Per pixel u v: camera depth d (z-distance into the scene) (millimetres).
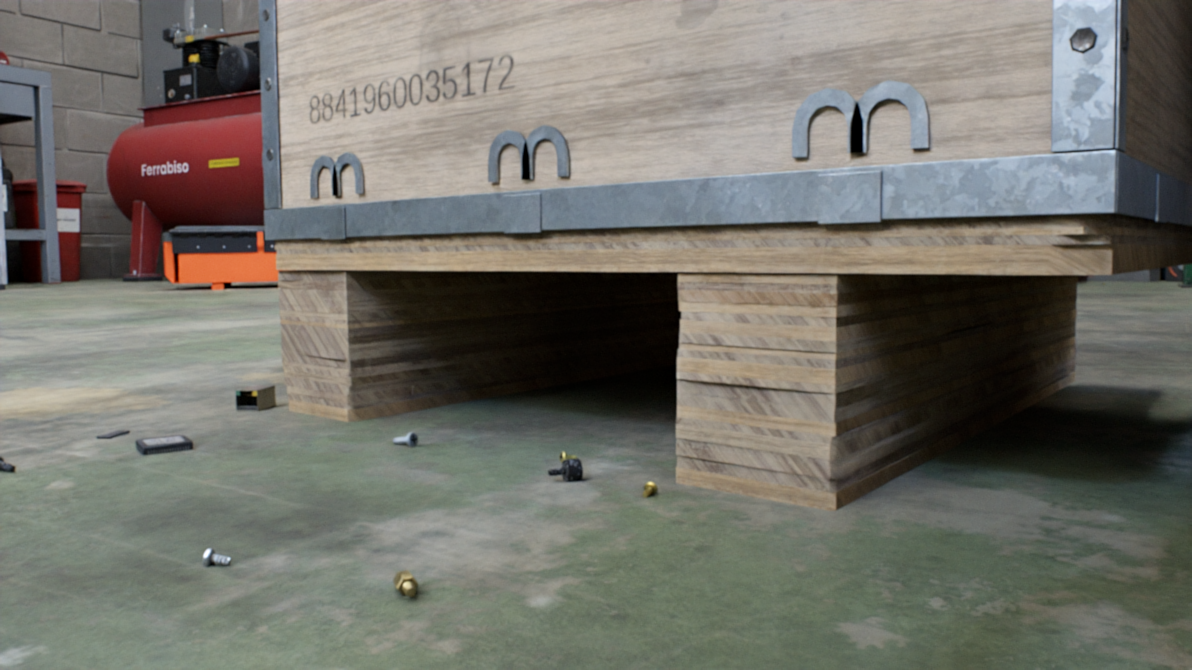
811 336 342
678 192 369
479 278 609
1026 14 283
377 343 547
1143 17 310
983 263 298
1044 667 209
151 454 449
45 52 4123
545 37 412
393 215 486
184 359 870
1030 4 282
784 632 233
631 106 384
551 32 409
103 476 404
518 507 351
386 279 549
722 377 368
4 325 1347
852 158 323
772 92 341
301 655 221
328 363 547
